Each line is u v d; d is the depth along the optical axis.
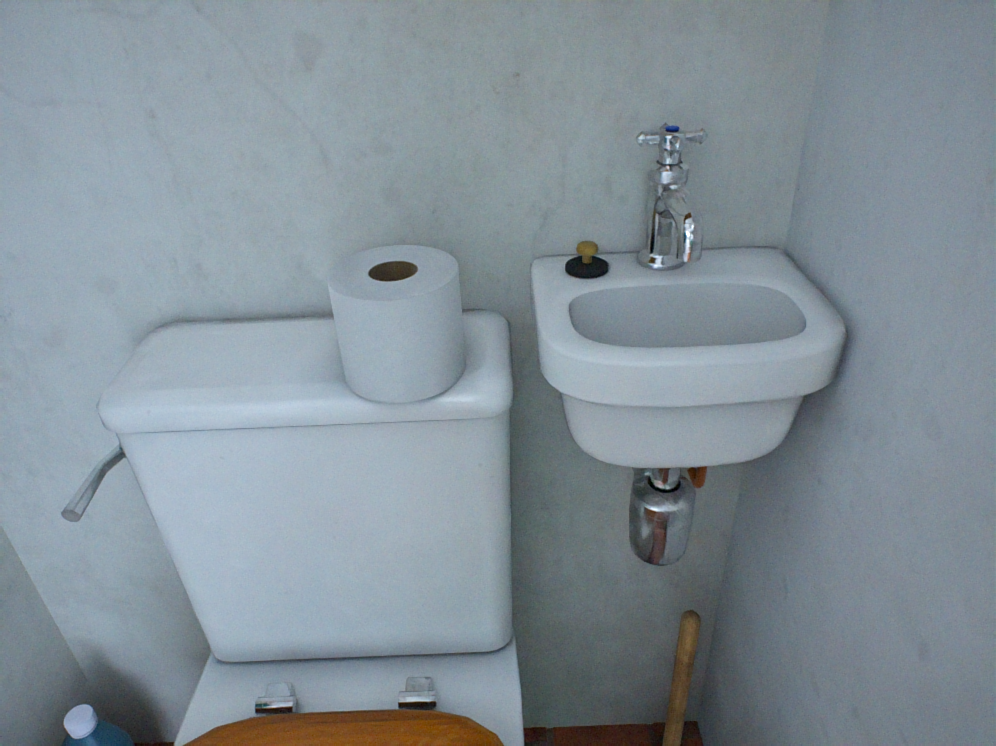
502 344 0.696
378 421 0.641
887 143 0.544
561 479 0.909
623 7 0.625
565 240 0.738
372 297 0.569
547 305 0.645
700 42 0.641
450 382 0.631
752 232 0.737
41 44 0.632
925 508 0.514
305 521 0.714
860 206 0.588
